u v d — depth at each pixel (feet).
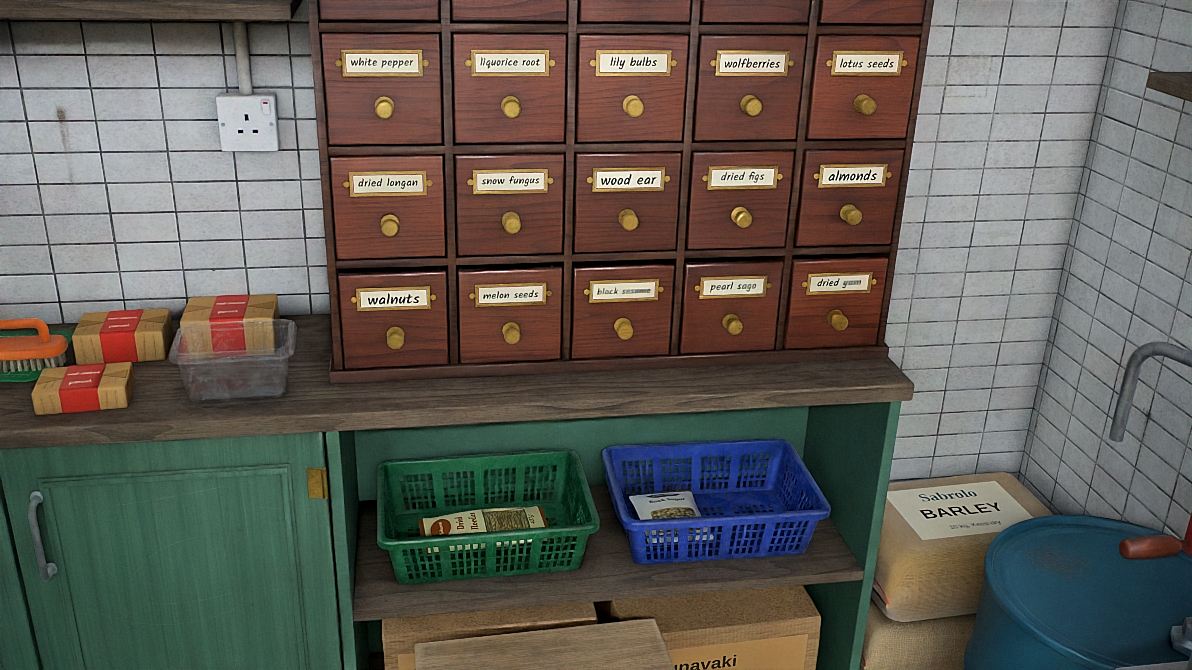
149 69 5.515
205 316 5.514
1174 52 5.802
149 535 5.193
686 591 5.953
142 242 5.856
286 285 6.083
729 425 6.826
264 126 5.610
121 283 5.926
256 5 4.713
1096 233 6.525
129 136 5.628
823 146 5.282
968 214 6.612
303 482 5.227
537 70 4.894
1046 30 6.225
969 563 6.309
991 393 7.167
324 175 4.938
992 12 6.129
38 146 5.574
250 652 5.553
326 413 5.060
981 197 6.581
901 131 5.302
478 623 5.995
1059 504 7.016
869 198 5.417
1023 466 7.418
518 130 4.989
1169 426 5.957
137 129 5.621
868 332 5.723
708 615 6.323
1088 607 5.104
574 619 6.056
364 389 5.290
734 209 5.315
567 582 5.925
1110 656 4.792
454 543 5.715
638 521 5.899
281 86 5.654
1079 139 6.534
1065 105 6.431
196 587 5.349
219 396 5.179
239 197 5.846
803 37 5.037
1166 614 5.073
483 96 4.902
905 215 6.545
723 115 5.122
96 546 5.170
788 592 6.542
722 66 5.026
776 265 5.479
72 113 5.538
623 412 5.308
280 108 5.697
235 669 5.579
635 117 5.056
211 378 5.349
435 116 4.902
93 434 4.901
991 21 6.149
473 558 5.852
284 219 5.933
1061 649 4.790
